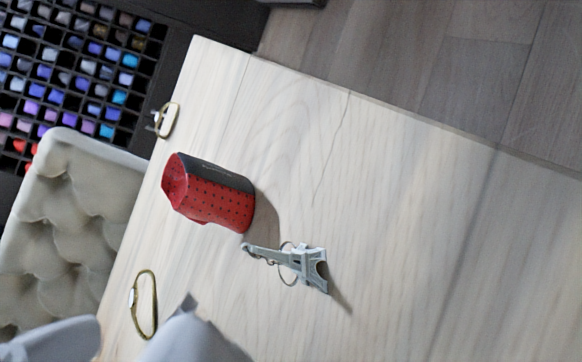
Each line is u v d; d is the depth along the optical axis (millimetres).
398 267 167
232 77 416
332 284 198
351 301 184
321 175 233
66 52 1973
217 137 400
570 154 631
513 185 137
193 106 509
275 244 252
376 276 176
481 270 138
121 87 1842
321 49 1396
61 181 719
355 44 1228
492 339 128
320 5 1459
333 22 1382
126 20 1843
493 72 792
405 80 996
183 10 1865
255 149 318
